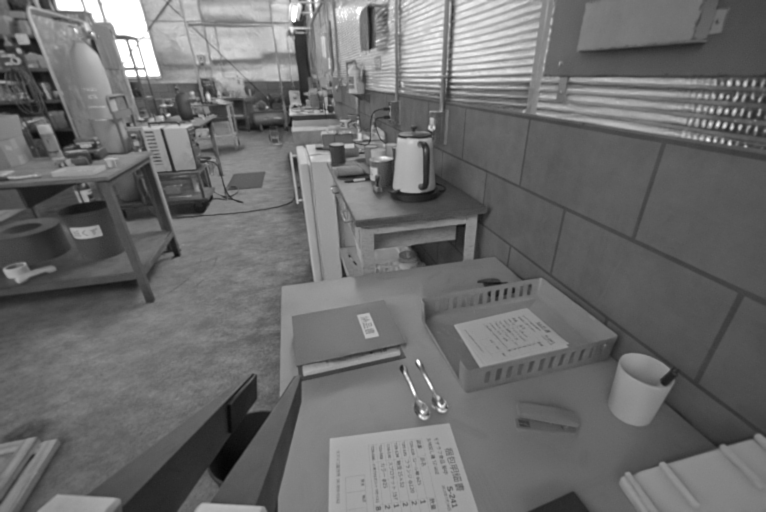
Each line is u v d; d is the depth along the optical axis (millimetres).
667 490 516
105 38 4350
